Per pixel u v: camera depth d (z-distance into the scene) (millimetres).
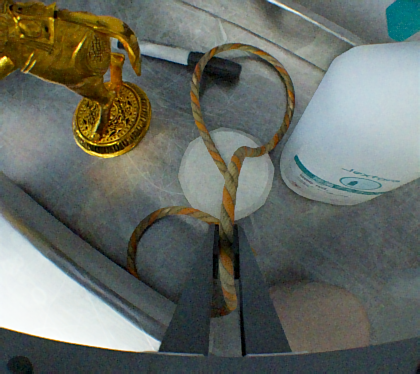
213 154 280
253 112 316
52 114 315
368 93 141
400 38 107
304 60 330
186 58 313
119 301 173
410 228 292
